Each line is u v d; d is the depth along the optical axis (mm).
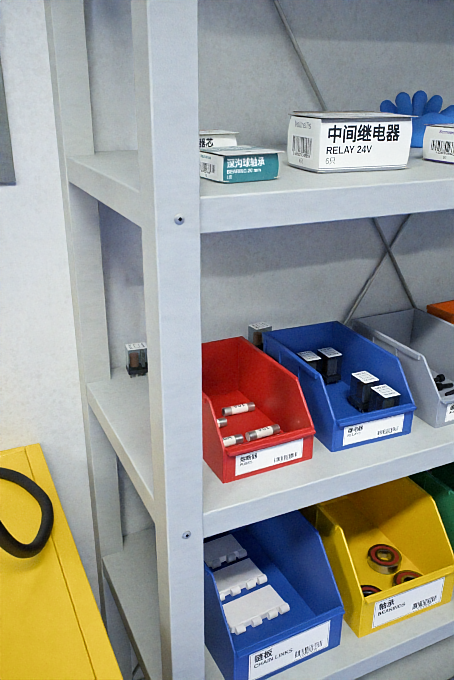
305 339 787
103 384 793
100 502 868
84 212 718
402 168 593
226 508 567
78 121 680
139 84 422
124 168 589
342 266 948
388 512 926
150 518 961
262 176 518
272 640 695
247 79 781
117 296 810
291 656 728
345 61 830
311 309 951
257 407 730
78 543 921
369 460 638
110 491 869
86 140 691
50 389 816
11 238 728
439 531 825
